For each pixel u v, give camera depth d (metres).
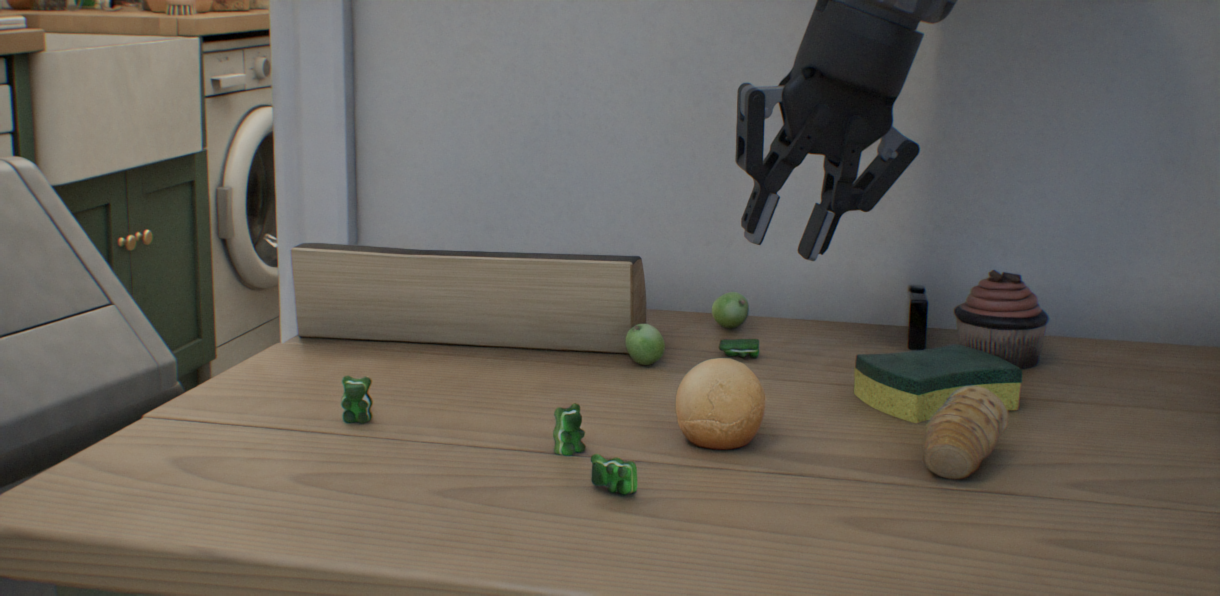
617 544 0.740
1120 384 1.032
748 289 1.231
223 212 3.574
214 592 0.728
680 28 1.200
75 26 3.418
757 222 1.053
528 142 1.248
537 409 0.957
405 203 1.284
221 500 0.791
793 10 1.177
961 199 1.177
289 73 1.269
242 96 3.672
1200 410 0.975
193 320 3.486
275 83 1.273
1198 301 1.152
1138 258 1.156
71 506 0.780
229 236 3.588
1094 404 0.988
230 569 0.724
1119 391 1.015
